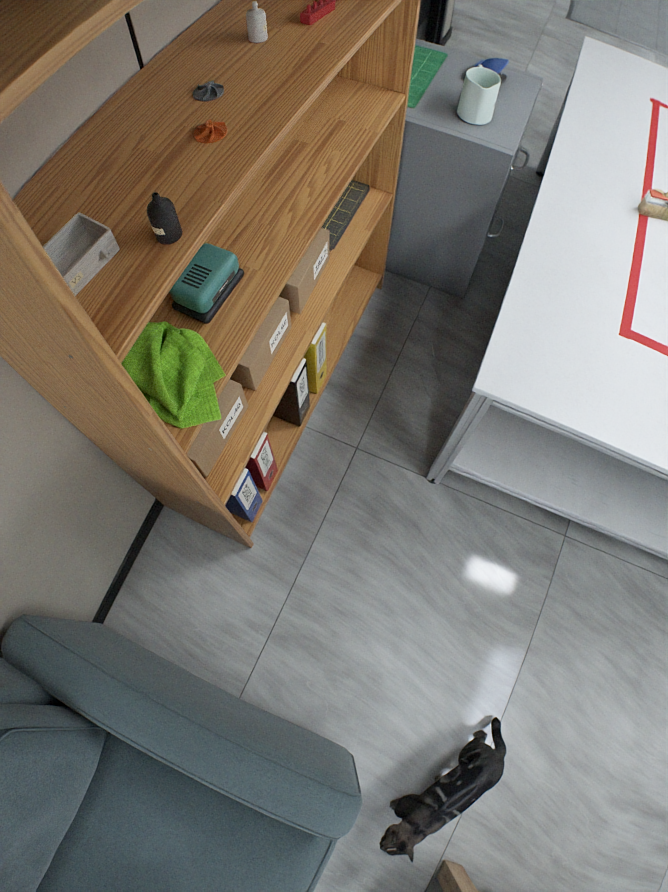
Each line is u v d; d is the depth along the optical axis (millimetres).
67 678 978
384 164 1472
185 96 756
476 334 1961
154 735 944
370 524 1707
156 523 1702
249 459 1386
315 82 766
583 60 1583
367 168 1513
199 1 847
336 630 1588
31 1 349
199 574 1645
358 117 1188
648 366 1129
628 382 1113
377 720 1490
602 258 1239
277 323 1267
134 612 1597
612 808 1368
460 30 2765
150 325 936
